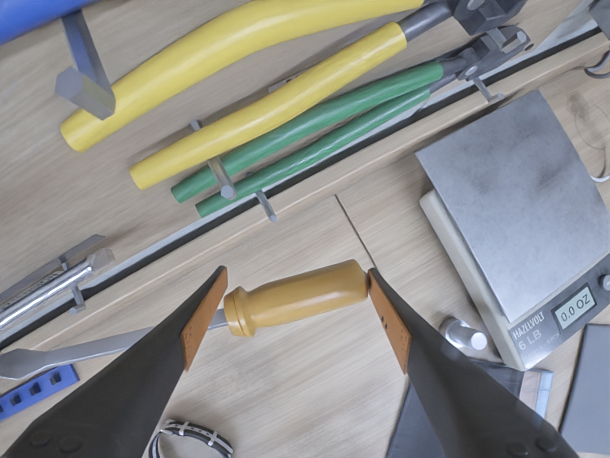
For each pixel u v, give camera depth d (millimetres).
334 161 380
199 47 80
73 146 84
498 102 369
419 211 391
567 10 219
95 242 196
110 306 323
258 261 385
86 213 158
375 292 159
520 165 336
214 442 341
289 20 83
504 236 328
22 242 146
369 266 384
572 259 325
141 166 121
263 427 364
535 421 66
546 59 351
